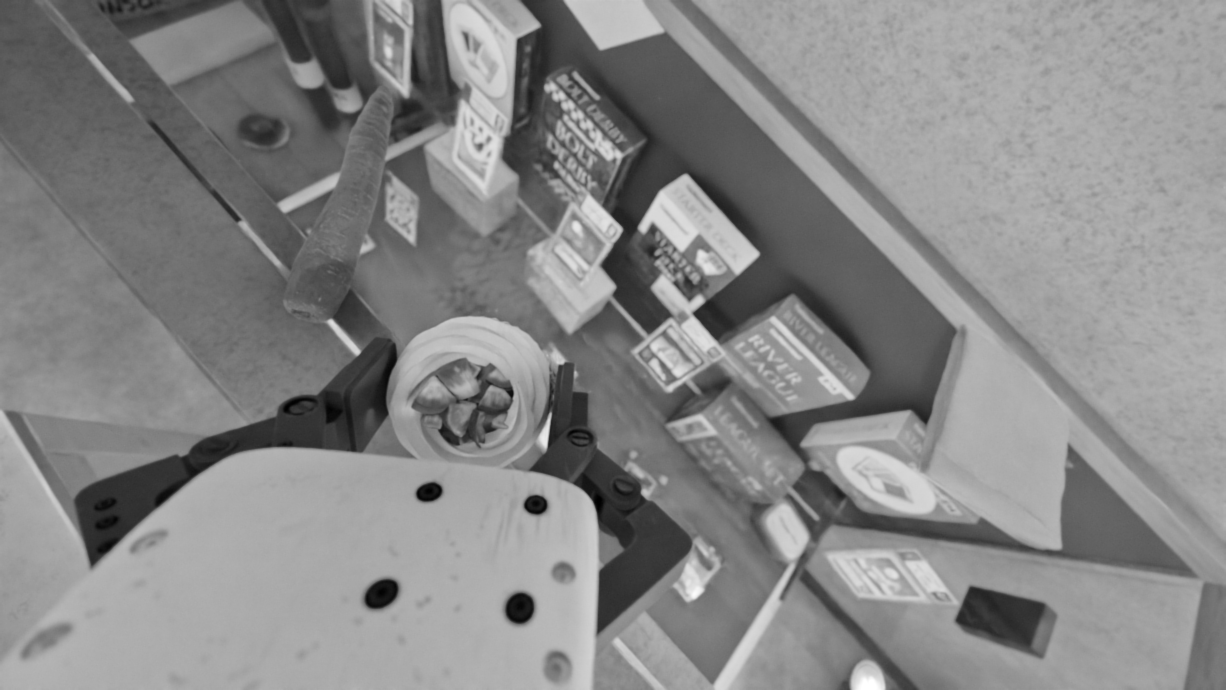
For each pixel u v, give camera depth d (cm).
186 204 24.8
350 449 15.3
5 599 29.0
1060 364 39.8
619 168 51.6
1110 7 25.5
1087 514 45.3
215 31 106.8
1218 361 32.1
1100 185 30.6
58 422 35.8
